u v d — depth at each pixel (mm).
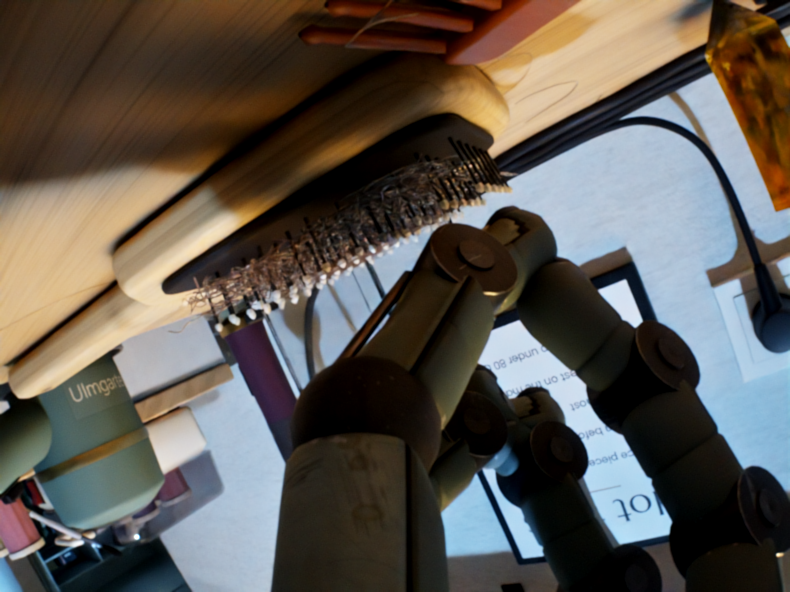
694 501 78
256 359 459
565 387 441
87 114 77
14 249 110
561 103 237
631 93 255
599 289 408
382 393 64
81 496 310
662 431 85
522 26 98
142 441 354
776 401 358
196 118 99
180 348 587
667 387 86
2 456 266
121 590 4805
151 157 106
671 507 83
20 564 2316
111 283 187
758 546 67
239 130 115
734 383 375
